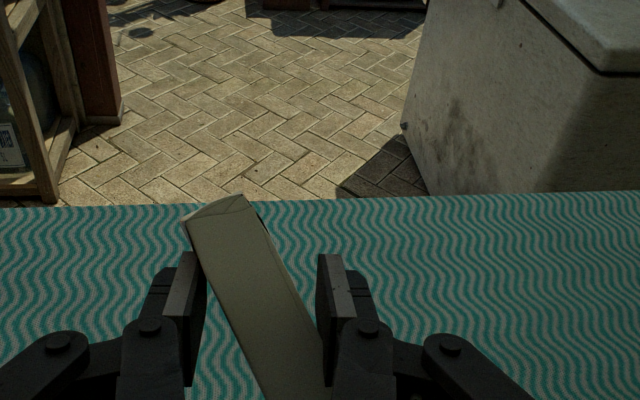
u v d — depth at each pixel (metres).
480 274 0.526
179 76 2.410
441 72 1.765
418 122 1.982
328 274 0.152
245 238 0.145
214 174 1.929
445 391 0.119
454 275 0.522
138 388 0.097
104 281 0.478
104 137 2.033
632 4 1.165
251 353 0.144
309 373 0.146
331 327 0.134
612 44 0.999
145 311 0.137
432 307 0.490
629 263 0.557
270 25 2.886
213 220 0.144
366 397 0.099
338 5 3.093
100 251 0.503
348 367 0.114
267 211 0.564
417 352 0.128
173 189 1.850
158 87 2.324
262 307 0.145
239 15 2.955
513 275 0.529
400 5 3.143
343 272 0.154
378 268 0.519
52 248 0.500
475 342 0.466
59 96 1.905
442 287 0.509
